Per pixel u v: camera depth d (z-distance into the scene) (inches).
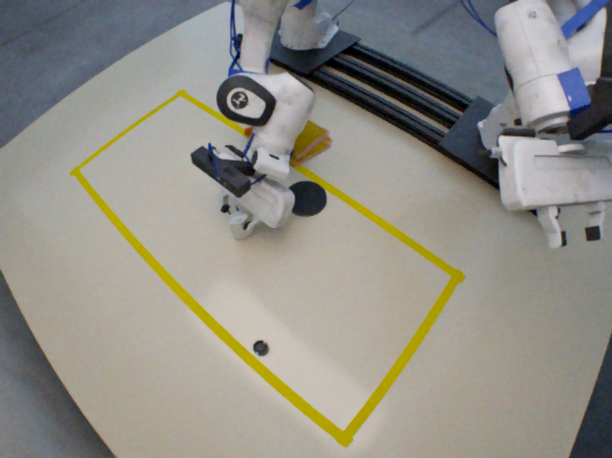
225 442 22.86
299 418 23.87
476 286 28.87
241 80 24.11
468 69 103.07
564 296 27.93
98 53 113.36
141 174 35.49
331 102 40.61
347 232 31.74
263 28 25.97
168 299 28.58
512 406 23.41
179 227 32.15
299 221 32.36
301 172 35.22
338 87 40.18
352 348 26.53
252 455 22.41
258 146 26.03
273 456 22.39
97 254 30.71
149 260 30.42
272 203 27.94
